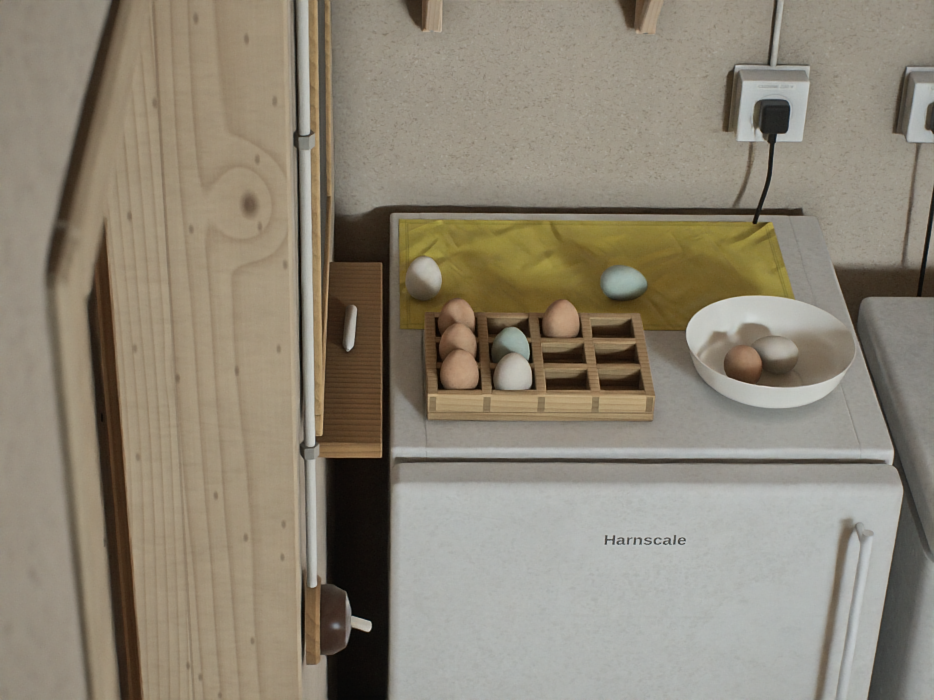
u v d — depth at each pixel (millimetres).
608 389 2420
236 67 1336
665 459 2356
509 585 2366
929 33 2682
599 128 2741
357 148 2747
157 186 1381
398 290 2604
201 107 1351
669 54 2687
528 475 2309
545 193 2792
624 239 2717
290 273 1422
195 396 1473
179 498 1522
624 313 2508
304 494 1735
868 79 2715
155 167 1374
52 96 397
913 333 2647
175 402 1476
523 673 2438
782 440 2368
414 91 2704
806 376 2458
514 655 2423
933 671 2459
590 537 2331
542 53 2681
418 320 2549
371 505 3069
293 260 1489
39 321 381
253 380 1468
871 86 2720
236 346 1452
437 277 2562
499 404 2370
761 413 2410
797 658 2438
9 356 350
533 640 2411
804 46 2686
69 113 419
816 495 2309
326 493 2509
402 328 2533
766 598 2387
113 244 1404
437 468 2315
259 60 1334
